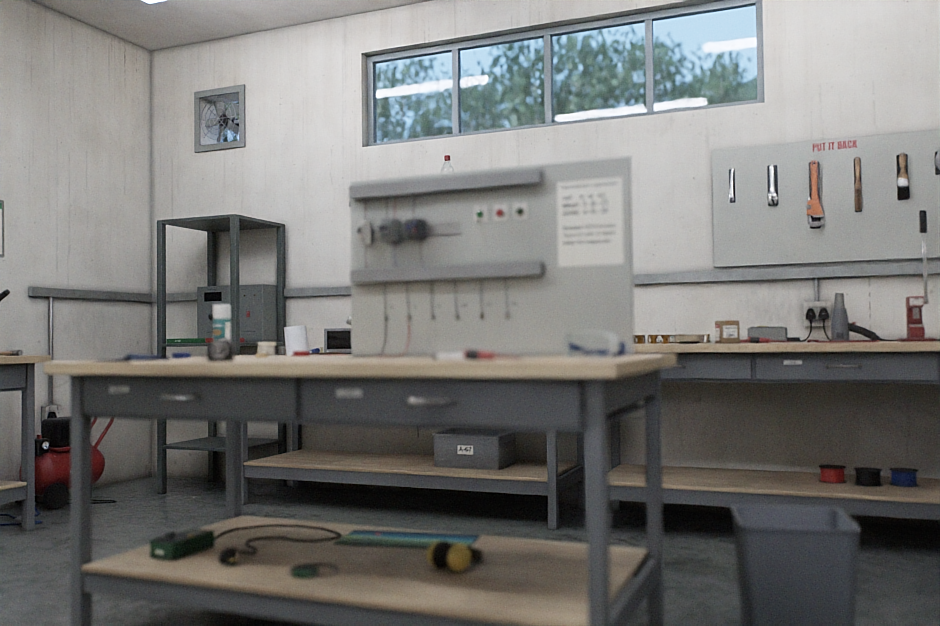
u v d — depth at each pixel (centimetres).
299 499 496.8
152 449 588.9
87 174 541.7
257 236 558.5
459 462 449.3
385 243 293.5
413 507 469.0
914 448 409.5
